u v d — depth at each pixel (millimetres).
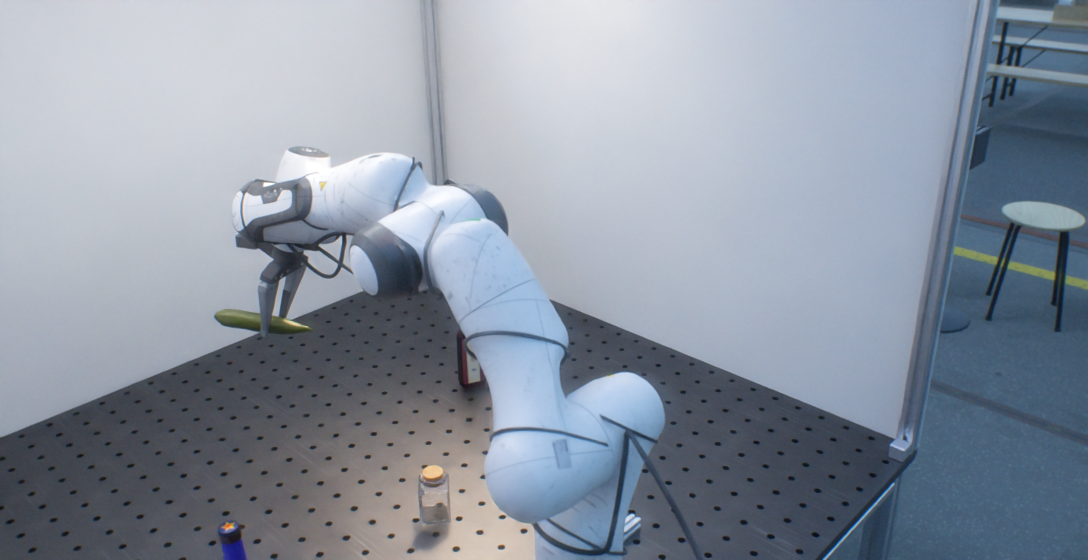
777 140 1648
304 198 1282
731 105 1693
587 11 1864
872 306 1617
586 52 1900
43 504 1546
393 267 1098
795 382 1785
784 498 1522
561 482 982
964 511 2840
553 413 1007
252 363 1968
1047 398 3411
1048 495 2902
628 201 1946
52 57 1618
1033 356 3694
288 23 1939
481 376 1856
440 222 1138
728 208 1769
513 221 2229
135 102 1747
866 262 1599
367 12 2076
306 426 1744
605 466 1027
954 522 2795
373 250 1103
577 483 995
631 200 1939
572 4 1886
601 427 1032
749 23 1615
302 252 1609
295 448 1679
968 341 3817
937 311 1510
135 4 1698
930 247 1477
